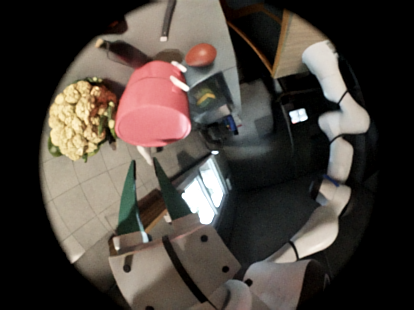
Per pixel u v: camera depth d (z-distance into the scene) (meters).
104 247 0.123
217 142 1.824
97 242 0.109
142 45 0.055
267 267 0.073
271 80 1.184
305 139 1.329
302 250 0.097
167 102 0.105
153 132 0.160
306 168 1.490
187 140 0.922
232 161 2.119
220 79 0.280
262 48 0.540
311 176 1.377
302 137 1.348
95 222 0.142
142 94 0.085
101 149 0.243
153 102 0.092
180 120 0.150
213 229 0.068
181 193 0.441
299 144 1.424
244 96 1.528
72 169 0.105
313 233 0.101
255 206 1.613
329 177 0.172
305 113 1.105
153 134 0.167
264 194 1.804
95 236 0.113
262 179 2.000
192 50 0.103
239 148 1.960
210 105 0.546
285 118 1.383
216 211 1.104
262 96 1.399
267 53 0.624
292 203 1.178
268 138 1.663
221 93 0.420
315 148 1.268
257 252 0.770
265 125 1.528
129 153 0.383
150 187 0.455
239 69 1.043
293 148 1.492
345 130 0.105
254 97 1.467
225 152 2.104
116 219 0.232
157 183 0.506
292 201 1.214
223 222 1.135
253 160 1.937
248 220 1.374
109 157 0.278
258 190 2.036
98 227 0.144
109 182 0.258
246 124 1.732
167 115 0.126
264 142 1.723
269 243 0.808
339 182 0.135
